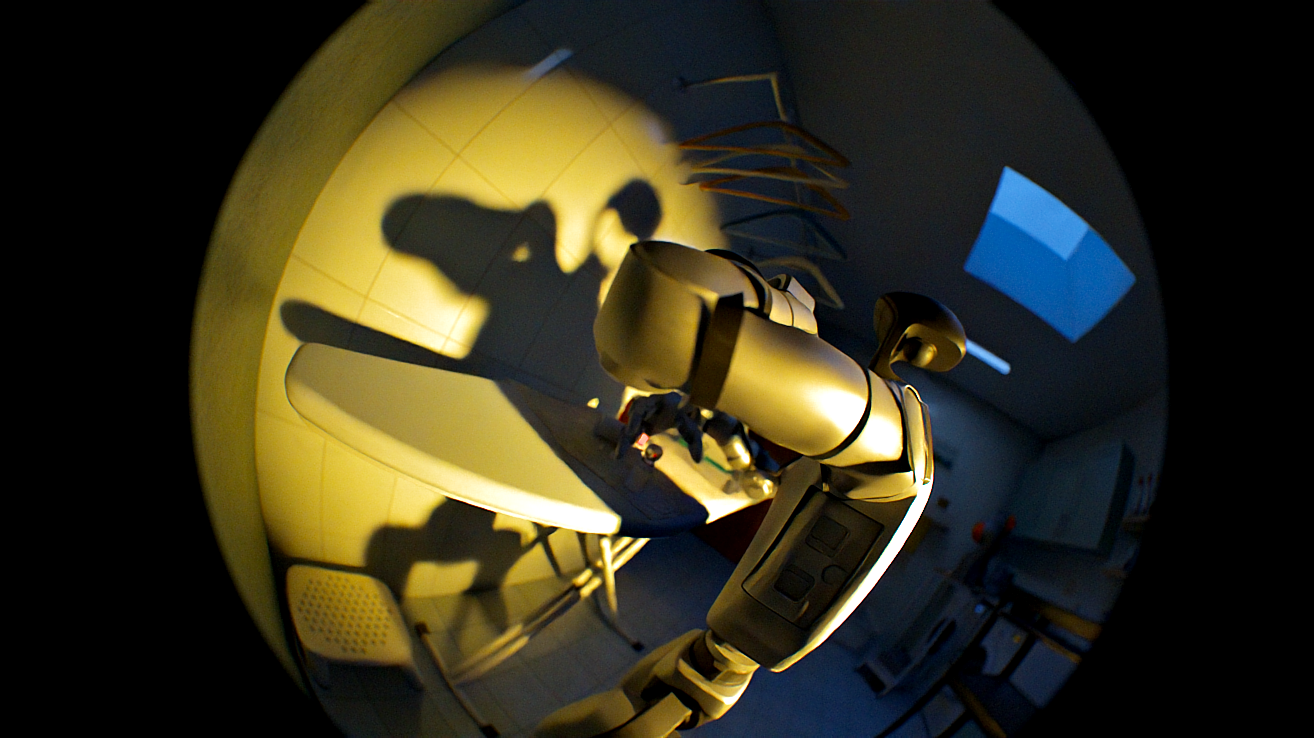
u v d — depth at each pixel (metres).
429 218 0.367
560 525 0.276
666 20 0.412
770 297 0.173
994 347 1.450
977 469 1.894
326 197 0.177
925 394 2.346
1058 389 1.043
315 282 0.225
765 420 0.145
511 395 0.464
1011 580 1.041
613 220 0.694
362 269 0.300
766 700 0.851
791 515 0.268
